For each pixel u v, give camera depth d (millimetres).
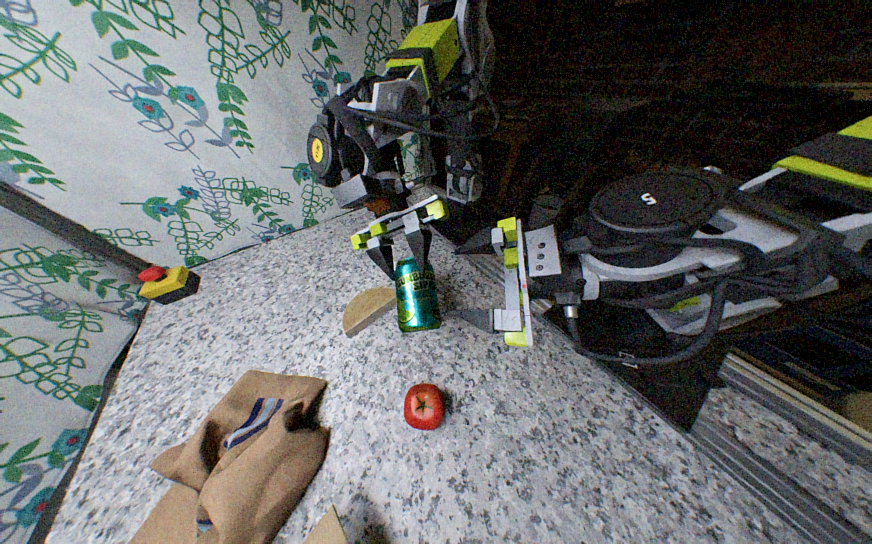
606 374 309
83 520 235
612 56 1213
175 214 466
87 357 341
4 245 310
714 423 262
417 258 256
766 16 780
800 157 135
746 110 943
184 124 393
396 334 375
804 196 132
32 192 349
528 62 1591
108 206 407
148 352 379
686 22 972
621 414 274
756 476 210
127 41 314
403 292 268
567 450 253
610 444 254
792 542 198
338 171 215
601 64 1266
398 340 367
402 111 221
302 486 227
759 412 267
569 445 256
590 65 1309
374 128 206
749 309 188
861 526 202
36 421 263
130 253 465
